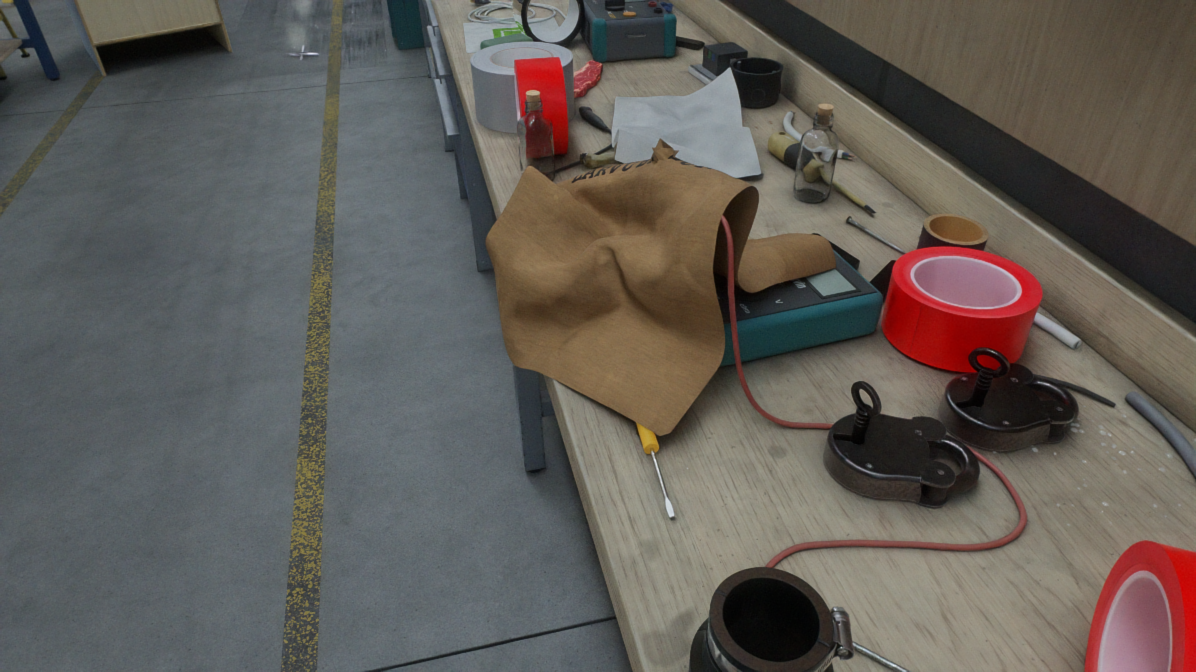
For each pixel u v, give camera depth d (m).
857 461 0.516
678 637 0.442
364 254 2.428
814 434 0.569
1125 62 0.546
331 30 4.320
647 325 0.616
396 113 3.344
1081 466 0.540
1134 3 0.533
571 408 0.595
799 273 0.639
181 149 3.080
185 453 1.757
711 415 0.586
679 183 0.579
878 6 0.815
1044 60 0.615
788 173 0.907
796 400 0.598
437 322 2.138
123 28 3.736
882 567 0.477
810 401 0.597
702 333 0.576
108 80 3.730
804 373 0.623
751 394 0.564
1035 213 0.700
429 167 2.916
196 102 3.483
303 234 2.532
